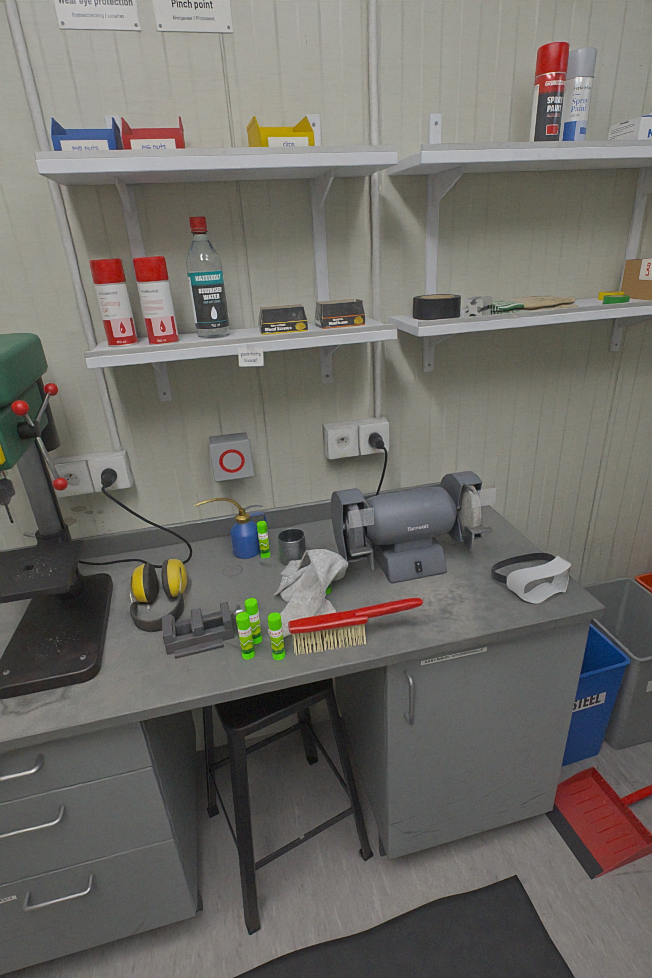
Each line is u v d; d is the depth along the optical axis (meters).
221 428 1.395
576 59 1.145
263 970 1.273
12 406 0.840
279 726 1.891
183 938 1.348
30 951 1.200
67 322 1.207
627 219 1.431
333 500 1.278
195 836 1.457
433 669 1.143
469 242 1.353
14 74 1.014
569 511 1.807
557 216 1.381
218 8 1.045
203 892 1.441
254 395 1.380
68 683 1.014
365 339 1.166
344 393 1.438
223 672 1.031
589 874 1.434
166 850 1.172
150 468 1.393
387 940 1.315
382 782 1.319
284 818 1.615
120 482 1.332
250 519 1.383
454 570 1.301
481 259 1.379
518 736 1.314
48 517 1.145
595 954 1.277
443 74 1.187
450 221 1.321
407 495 1.253
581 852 1.482
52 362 1.233
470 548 1.254
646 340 1.602
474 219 1.333
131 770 1.052
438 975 1.251
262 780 1.732
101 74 1.044
